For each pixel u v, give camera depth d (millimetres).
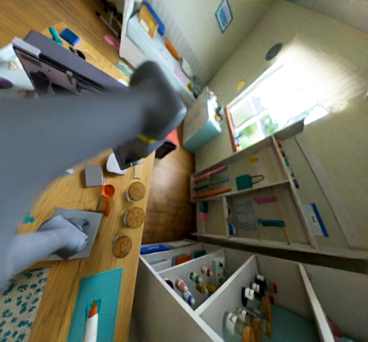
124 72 1517
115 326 344
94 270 347
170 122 116
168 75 1780
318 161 771
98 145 63
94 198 401
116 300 365
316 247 592
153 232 1236
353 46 736
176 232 1486
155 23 1484
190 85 2070
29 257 104
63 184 344
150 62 101
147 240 1158
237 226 1195
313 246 631
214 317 308
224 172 1548
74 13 1156
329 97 769
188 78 2206
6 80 288
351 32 759
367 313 383
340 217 626
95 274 344
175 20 1710
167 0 1529
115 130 70
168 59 1753
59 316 267
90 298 319
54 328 255
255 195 1120
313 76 880
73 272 310
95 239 372
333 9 840
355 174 621
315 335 424
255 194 1122
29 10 843
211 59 2206
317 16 985
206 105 1715
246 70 1664
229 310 372
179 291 545
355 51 723
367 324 376
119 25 1671
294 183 783
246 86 1586
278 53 1210
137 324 482
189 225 1716
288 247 694
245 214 1082
